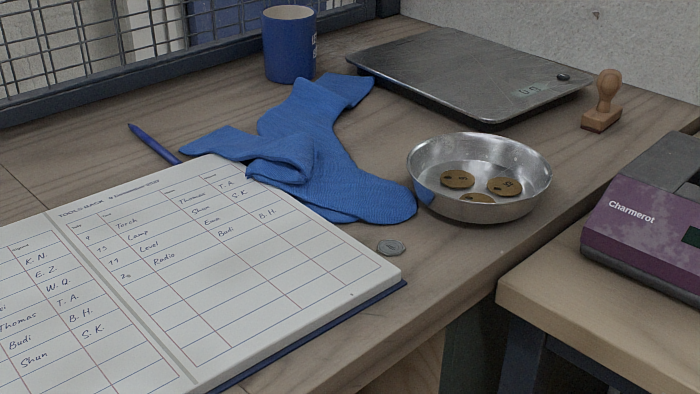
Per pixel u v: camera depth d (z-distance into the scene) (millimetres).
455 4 1192
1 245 625
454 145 775
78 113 903
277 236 643
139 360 507
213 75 1019
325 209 699
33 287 576
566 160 809
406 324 569
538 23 1088
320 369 523
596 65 1043
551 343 664
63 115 897
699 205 625
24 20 1975
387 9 1256
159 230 649
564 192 748
